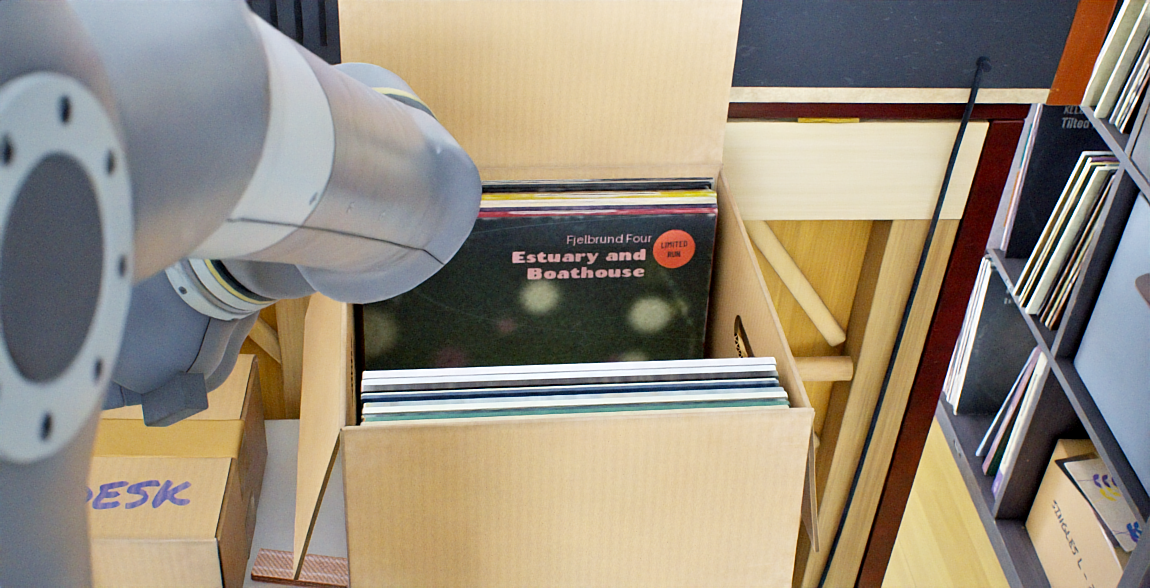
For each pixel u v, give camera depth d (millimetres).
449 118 1193
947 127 1341
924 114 1326
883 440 1610
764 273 1505
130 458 1193
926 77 1278
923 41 1253
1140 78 1891
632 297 1252
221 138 306
